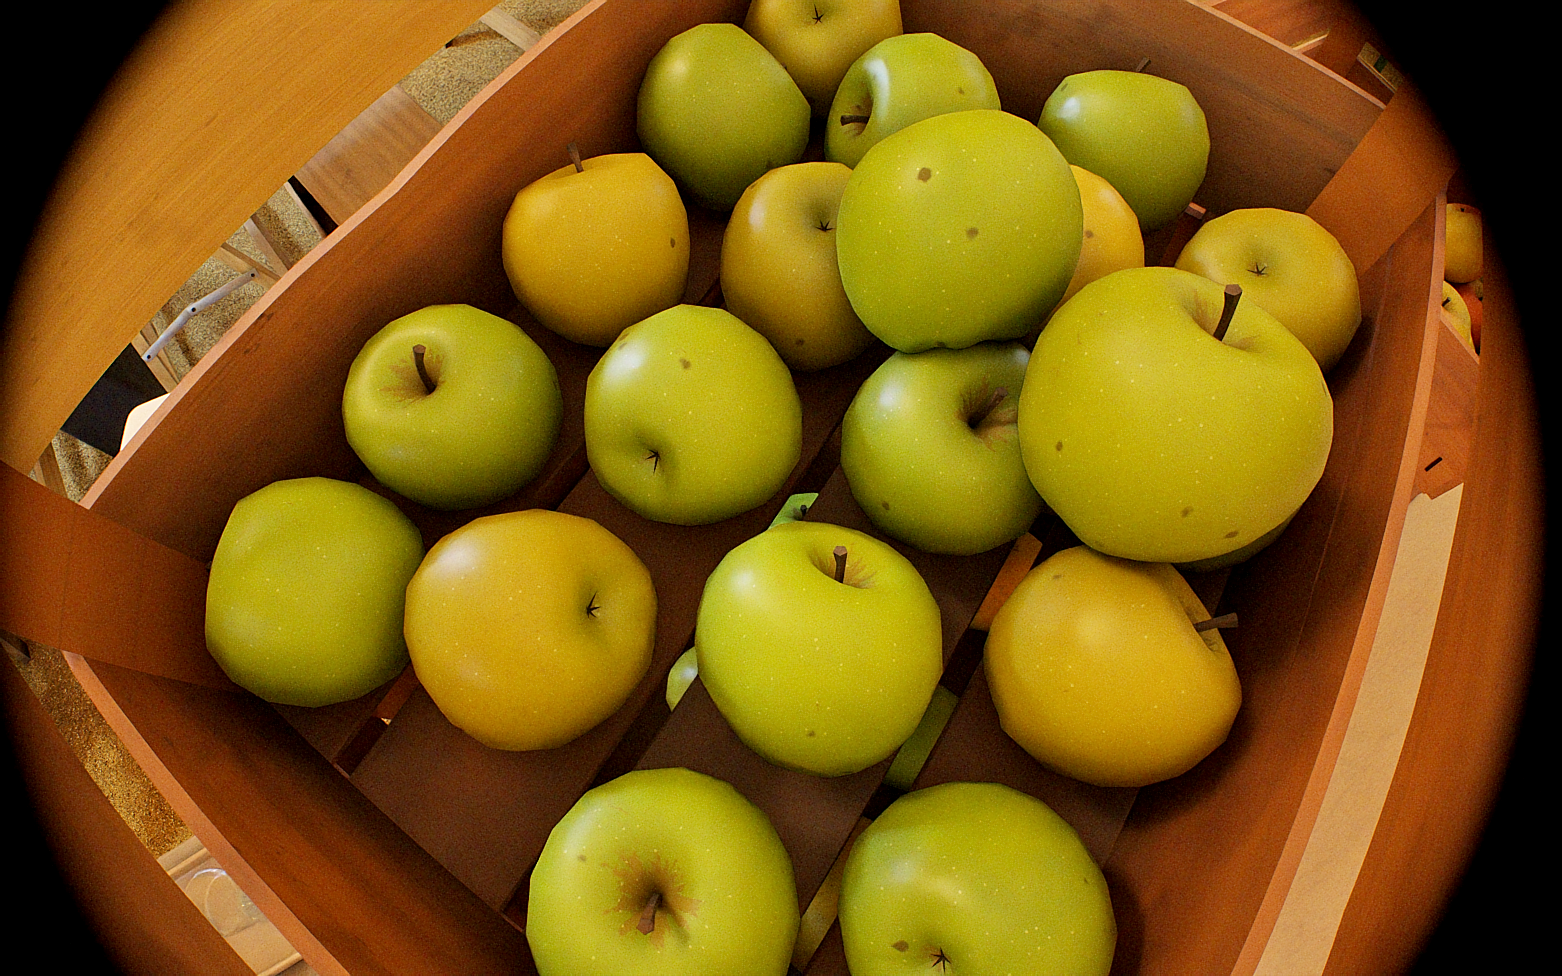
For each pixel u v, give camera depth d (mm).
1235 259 214
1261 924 126
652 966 139
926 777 212
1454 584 120
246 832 143
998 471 184
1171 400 135
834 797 211
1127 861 189
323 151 1336
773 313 223
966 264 164
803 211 215
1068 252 171
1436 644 118
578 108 247
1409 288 197
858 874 163
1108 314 147
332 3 150
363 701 223
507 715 166
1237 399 129
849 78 250
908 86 228
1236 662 195
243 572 167
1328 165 241
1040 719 172
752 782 213
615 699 184
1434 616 523
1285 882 128
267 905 129
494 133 220
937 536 196
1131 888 179
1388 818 107
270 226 1561
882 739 167
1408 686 462
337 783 205
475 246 242
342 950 130
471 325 202
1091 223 203
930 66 226
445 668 165
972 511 187
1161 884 166
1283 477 131
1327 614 162
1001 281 167
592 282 217
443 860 205
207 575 206
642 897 154
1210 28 230
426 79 1732
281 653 170
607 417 194
